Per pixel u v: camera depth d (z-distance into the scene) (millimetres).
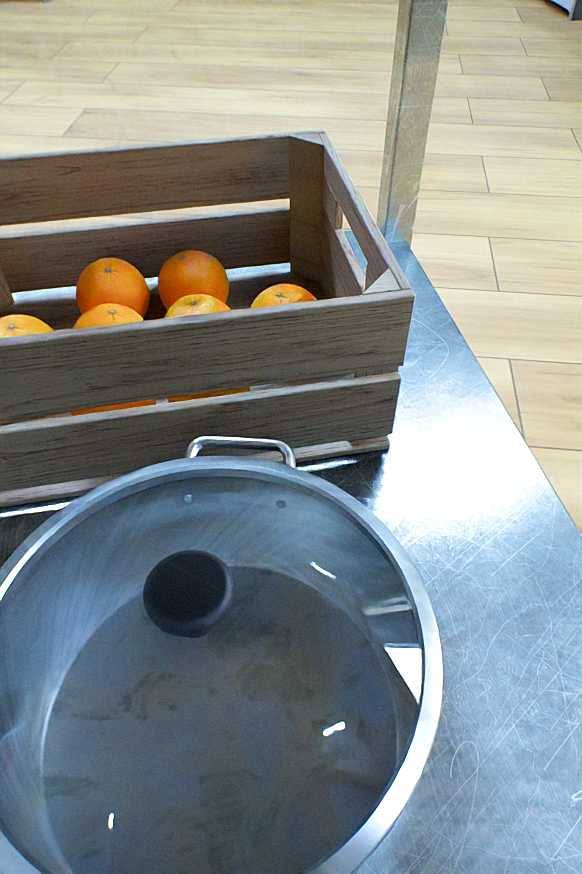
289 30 2163
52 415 597
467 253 1205
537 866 362
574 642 453
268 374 481
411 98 691
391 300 451
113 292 632
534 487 547
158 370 457
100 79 1845
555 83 1816
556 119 1640
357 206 541
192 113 1671
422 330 696
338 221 626
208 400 495
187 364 458
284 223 711
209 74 1871
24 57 1978
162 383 467
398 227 807
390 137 737
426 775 394
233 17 2269
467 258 1193
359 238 547
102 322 580
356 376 513
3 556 502
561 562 497
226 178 660
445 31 2152
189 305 598
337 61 1947
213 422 507
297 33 2140
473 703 424
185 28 2180
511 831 374
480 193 1368
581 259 1190
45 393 452
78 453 504
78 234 674
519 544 508
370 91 1776
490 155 1495
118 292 634
